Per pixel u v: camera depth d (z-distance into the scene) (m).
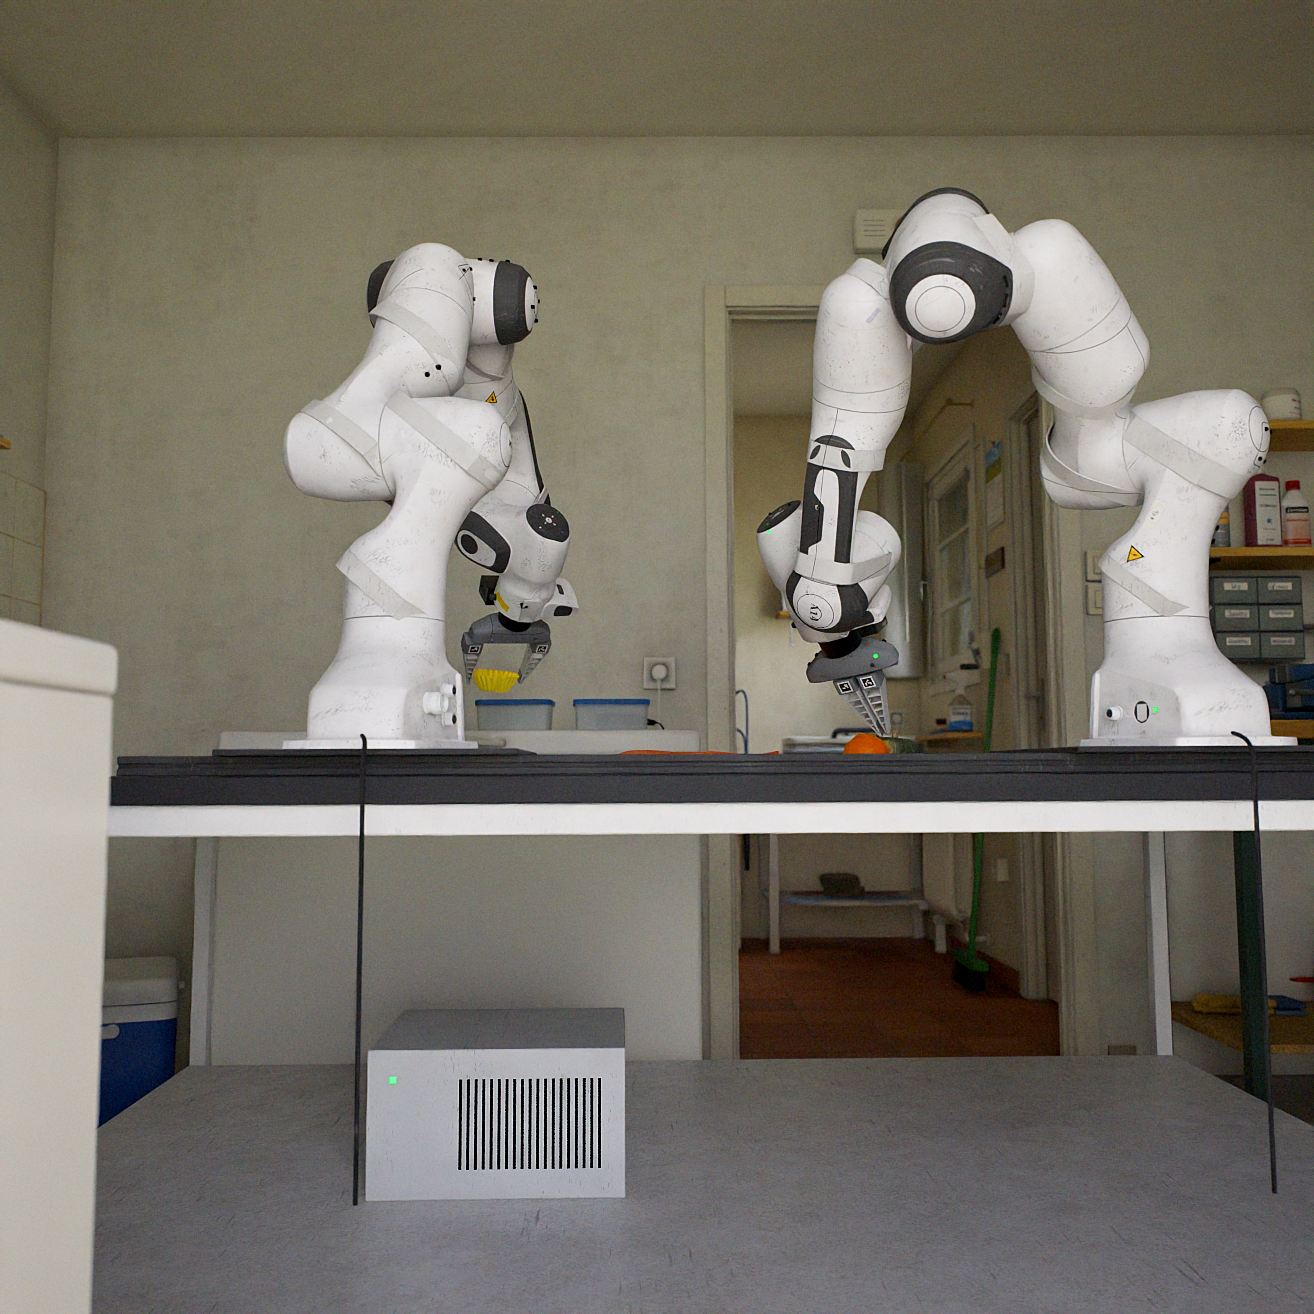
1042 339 1.306
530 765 1.245
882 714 1.734
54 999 0.649
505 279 1.573
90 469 3.335
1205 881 3.244
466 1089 1.629
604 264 3.393
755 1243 1.464
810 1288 1.336
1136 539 1.364
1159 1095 2.121
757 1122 1.968
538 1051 1.636
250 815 1.227
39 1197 0.633
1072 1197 1.617
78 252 3.391
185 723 3.272
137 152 3.418
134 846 3.242
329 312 3.378
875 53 3.034
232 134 3.406
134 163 3.415
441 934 2.560
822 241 3.402
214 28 2.921
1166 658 1.317
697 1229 1.509
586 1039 1.692
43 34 2.942
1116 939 3.229
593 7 2.847
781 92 3.207
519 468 1.924
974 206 1.319
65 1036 0.661
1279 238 3.408
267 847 2.575
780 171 3.420
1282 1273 1.371
